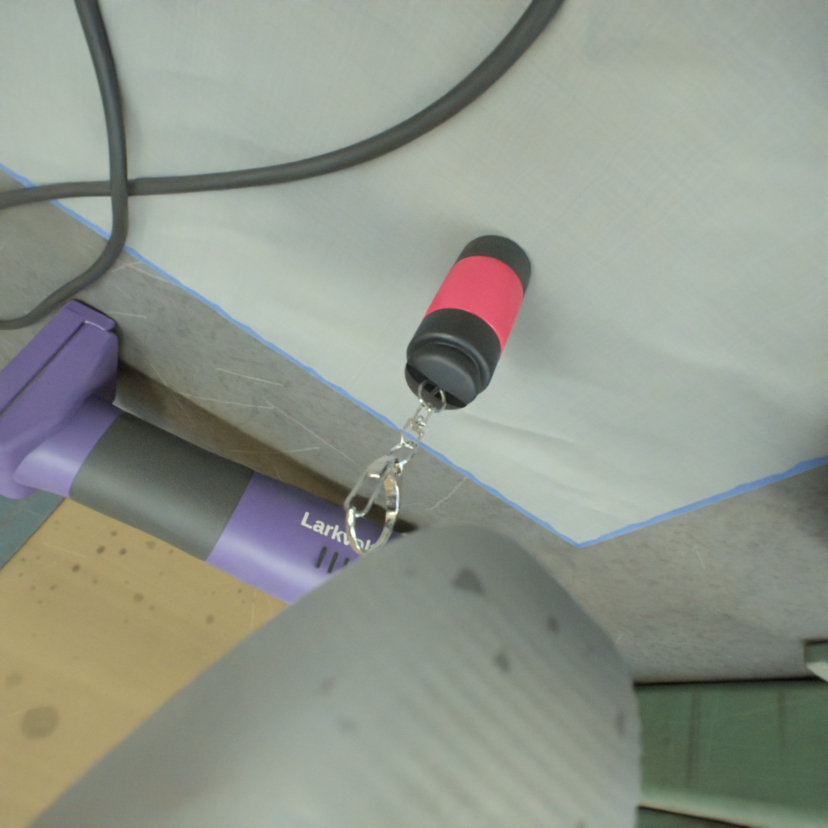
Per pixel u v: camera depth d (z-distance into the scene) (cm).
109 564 44.2
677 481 22.0
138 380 32.3
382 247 18.5
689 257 15.0
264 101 16.1
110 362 28.4
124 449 26.8
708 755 31.8
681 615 30.2
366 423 27.1
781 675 31.2
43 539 42.9
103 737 39.6
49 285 28.0
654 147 13.3
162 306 25.9
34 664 39.5
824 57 11.0
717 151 12.9
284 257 20.5
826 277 14.1
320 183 17.5
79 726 39.2
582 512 25.9
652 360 18.0
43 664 39.7
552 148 14.2
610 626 34.4
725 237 14.3
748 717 31.1
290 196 18.3
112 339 27.7
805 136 12.1
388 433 27.1
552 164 14.5
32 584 41.4
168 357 29.1
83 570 43.3
